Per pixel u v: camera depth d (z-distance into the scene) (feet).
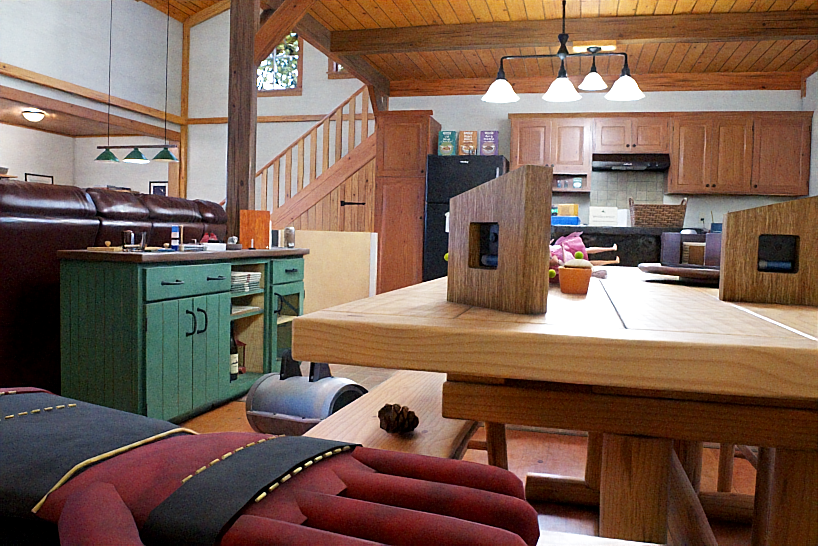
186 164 36.565
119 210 9.811
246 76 13.900
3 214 7.821
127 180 37.704
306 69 34.537
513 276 2.591
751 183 20.753
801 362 1.859
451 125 24.273
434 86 24.345
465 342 2.114
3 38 24.613
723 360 1.915
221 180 36.110
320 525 0.710
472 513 0.736
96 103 29.808
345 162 30.733
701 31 16.246
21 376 8.821
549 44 17.452
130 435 0.981
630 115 21.593
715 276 4.372
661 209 10.452
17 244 8.123
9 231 7.923
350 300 16.595
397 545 0.670
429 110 22.354
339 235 16.168
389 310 2.556
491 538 0.651
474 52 20.610
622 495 3.127
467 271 2.852
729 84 21.723
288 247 12.320
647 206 10.487
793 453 2.964
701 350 1.930
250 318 11.352
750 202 21.747
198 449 0.863
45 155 36.447
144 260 7.787
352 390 7.143
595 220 10.768
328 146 30.971
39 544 0.824
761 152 20.607
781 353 1.873
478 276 2.785
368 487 0.796
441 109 24.344
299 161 31.351
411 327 2.162
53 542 0.829
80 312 8.087
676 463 4.890
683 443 6.321
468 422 4.591
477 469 0.848
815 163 19.852
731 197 21.897
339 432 4.231
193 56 36.252
